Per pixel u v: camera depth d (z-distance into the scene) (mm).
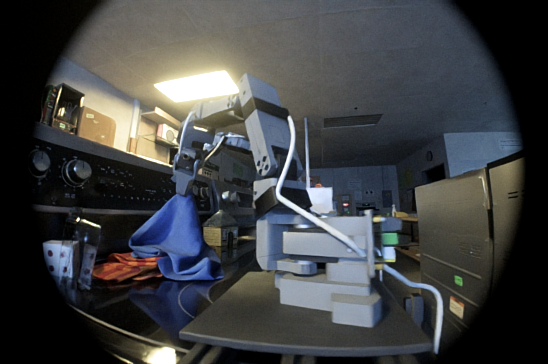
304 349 115
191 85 3096
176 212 422
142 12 1781
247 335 129
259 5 1824
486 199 750
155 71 2701
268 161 213
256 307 172
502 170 643
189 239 402
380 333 124
